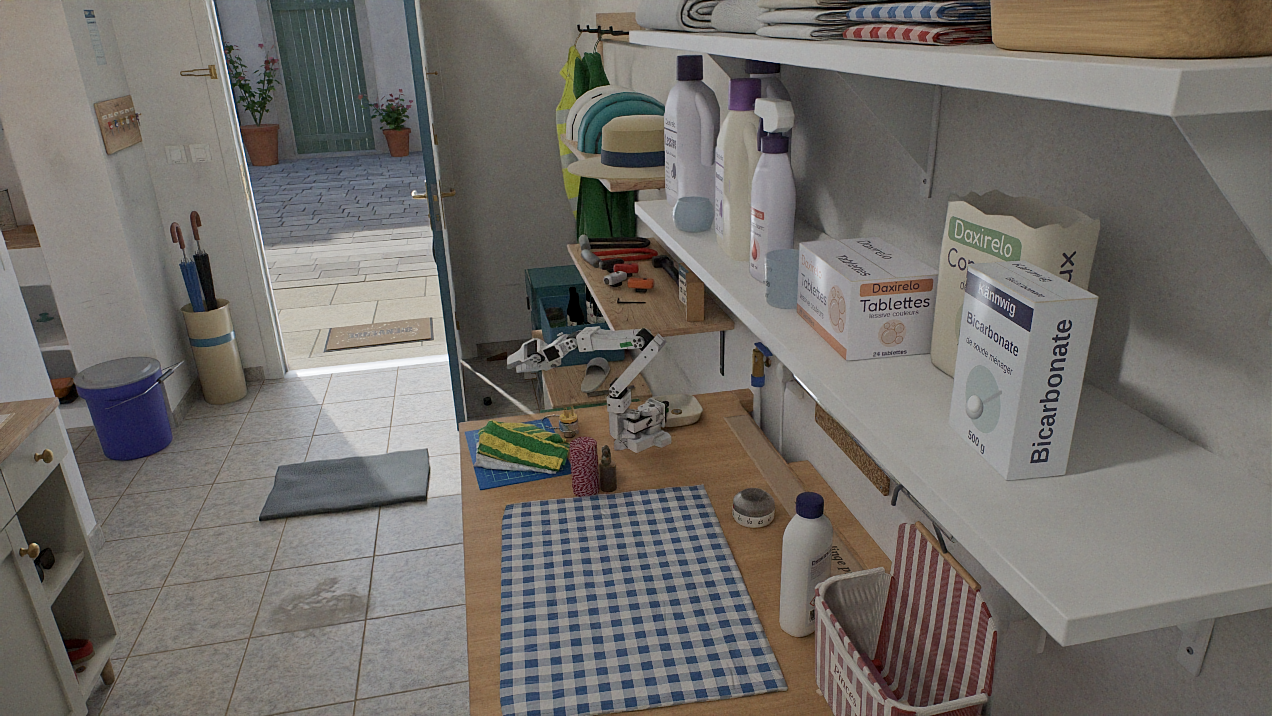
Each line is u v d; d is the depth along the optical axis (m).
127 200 3.575
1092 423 0.752
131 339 3.661
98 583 2.272
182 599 2.692
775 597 1.222
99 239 3.488
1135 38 0.460
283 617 2.595
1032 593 0.548
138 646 2.494
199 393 4.178
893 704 0.780
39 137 3.308
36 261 3.540
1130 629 0.531
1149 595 0.535
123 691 2.327
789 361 0.934
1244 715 0.696
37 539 2.192
